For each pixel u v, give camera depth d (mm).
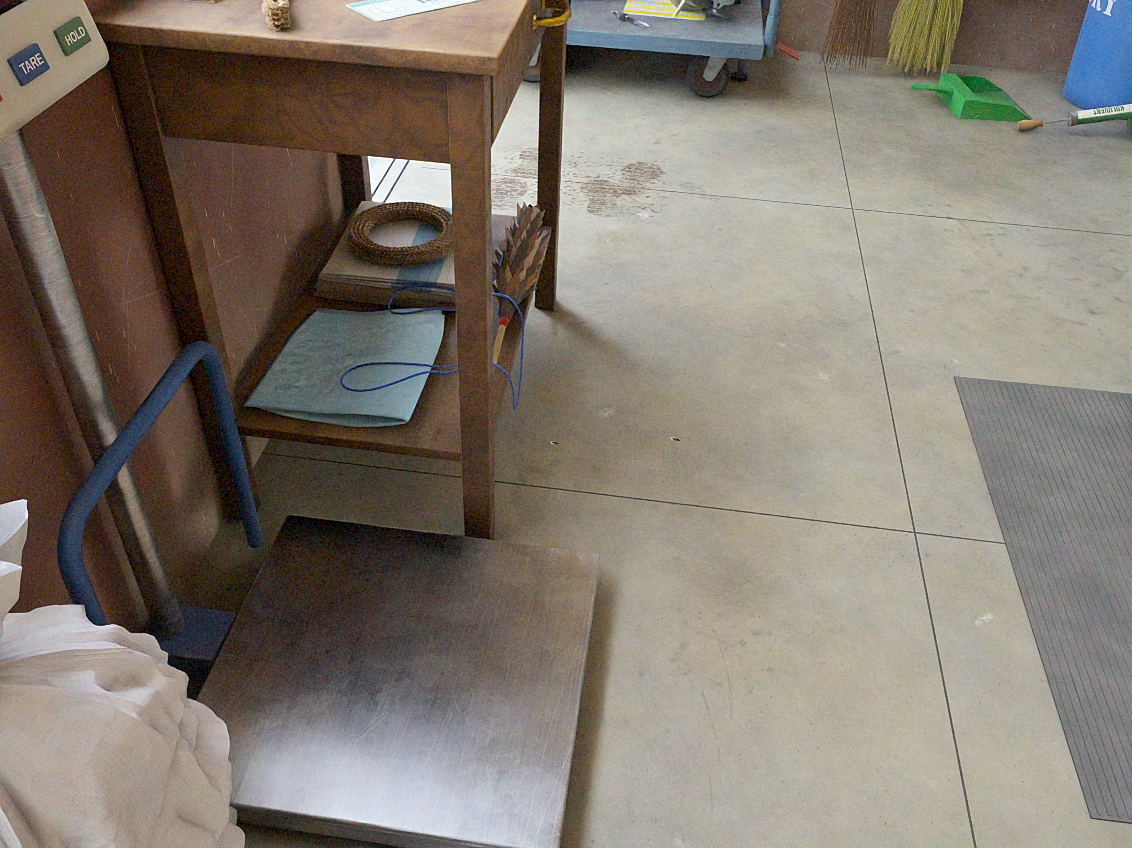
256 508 1536
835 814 1191
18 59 797
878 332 1993
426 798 1119
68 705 690
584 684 1320
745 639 1388
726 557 1506
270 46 1017
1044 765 1253
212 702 1205
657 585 1458
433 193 2383
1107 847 1172
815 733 1276
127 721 713
